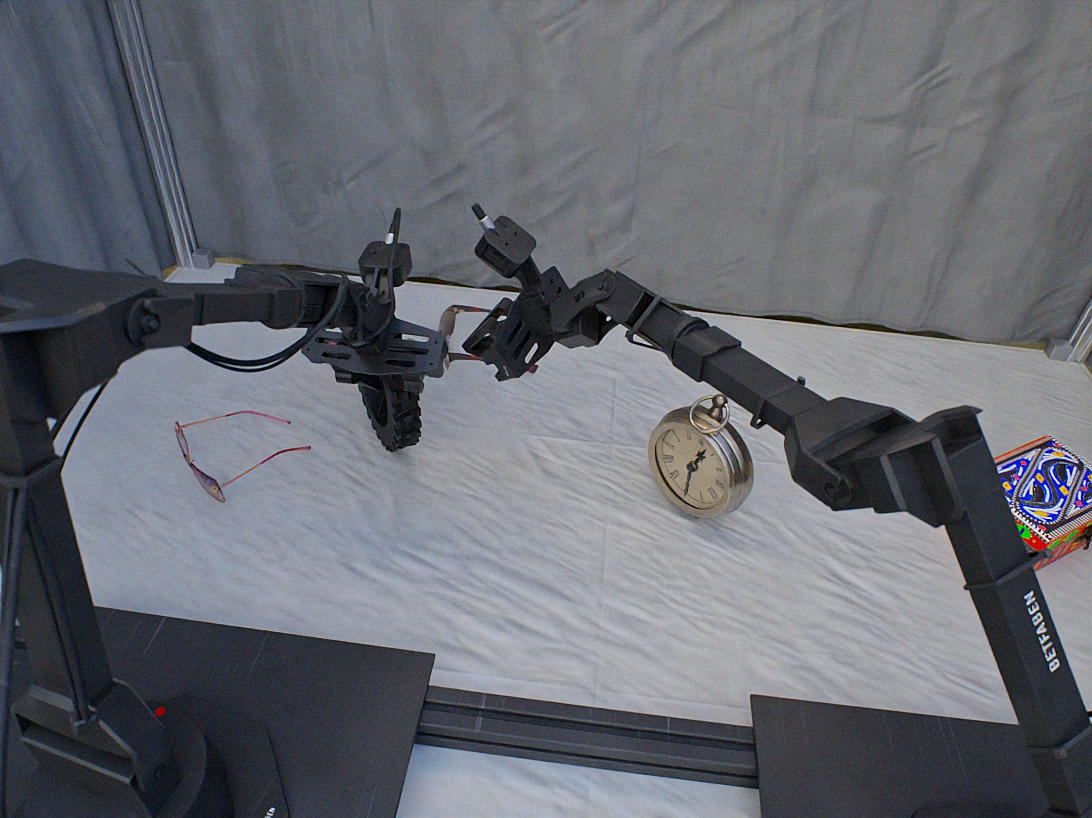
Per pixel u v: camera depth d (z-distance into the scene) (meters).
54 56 1.010
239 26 1.119
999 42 1.009
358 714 0.672
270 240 1.339
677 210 1.229
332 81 1.142
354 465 0.982
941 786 0.647
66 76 1.036
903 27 1.014
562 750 0.677
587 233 1.265
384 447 1.011
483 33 1.082
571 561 0.879
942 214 1.170
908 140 1.109
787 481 1.001
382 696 0.687
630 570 0.873
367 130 1.194
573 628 0.809
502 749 0.688
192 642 0.718
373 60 1.128
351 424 1.043
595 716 0.690
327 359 0.793
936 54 1.031
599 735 0.676
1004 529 0.471
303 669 0.703
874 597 0.861
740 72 1.074
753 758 0.666
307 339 0.615
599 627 0.812
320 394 1.089
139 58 1.114
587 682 0.761
